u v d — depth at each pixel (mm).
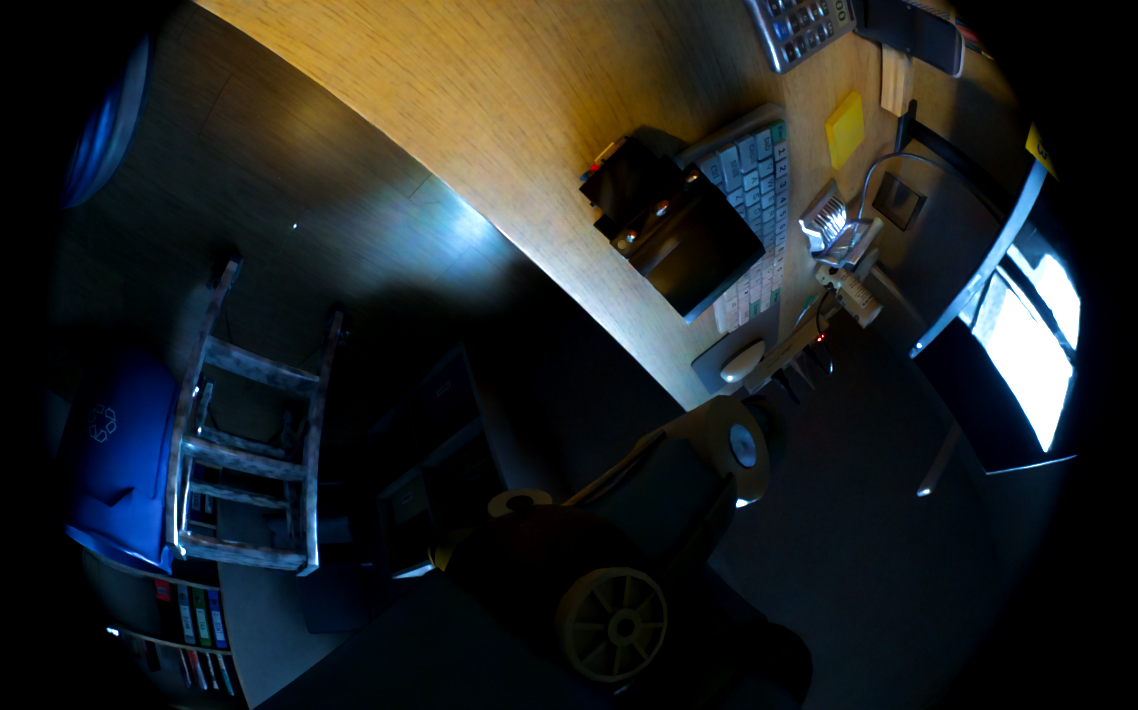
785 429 88
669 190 160
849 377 745
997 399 146
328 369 782
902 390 617
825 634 483
